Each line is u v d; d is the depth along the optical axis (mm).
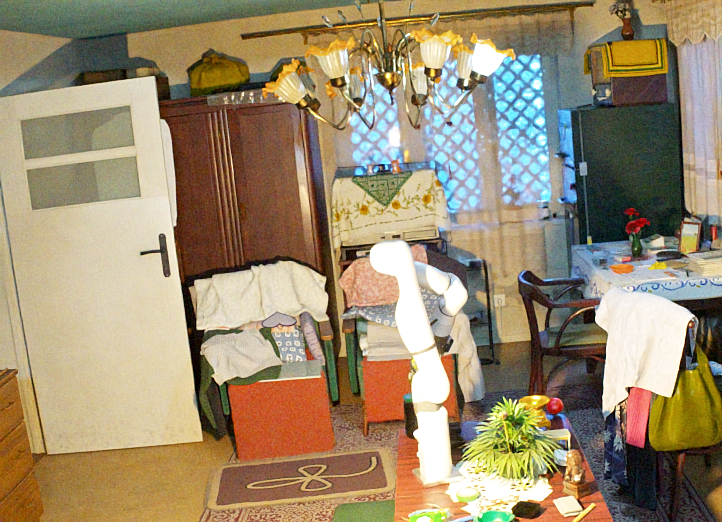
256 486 4520
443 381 2845
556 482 2802
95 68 6456
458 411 5065
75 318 5083
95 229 5006
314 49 3019
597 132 5716
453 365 4998
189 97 5843
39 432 5239
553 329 4992
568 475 2697
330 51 3009
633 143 5714
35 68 5554
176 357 5146
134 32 6332
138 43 6408
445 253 5894
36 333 5087
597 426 4828
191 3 5072
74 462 5076
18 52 5304
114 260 5039
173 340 5129
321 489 4413
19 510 3844
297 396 4851
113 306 5082
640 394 3603
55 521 4301
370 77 3406
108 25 5632
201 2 5086
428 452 2893
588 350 4655
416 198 5855
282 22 6330
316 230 5948
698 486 3968
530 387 5119
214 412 4930
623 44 5621
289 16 6317
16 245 4999
